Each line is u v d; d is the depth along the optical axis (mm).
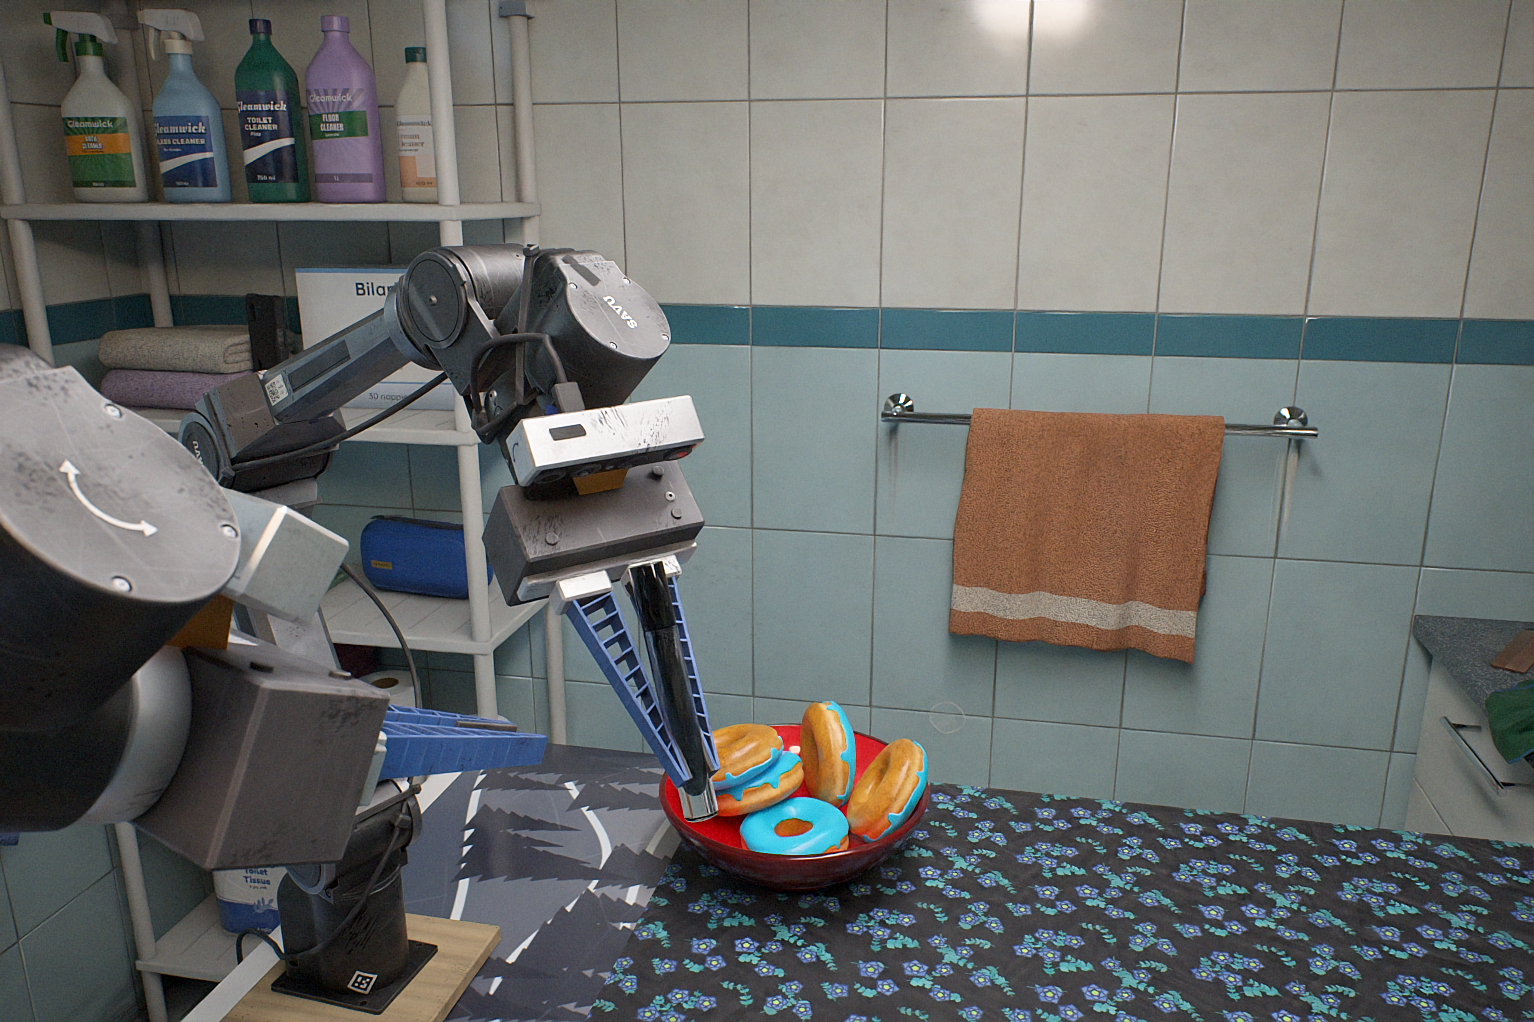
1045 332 1718
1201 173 1617
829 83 1684
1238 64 1571
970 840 1071
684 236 1788
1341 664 1762
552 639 1993
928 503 1824
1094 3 1587
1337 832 1084
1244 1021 839
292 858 304
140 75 1898
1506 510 1656
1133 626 1734
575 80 1757
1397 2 1515
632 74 1738
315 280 1749
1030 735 1896
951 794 1152
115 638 234
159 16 1642
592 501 563
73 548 224
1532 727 1338
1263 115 1582
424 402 1780
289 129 1647
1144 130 1617
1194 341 1679
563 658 2033
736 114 1723
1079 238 1673
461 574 1849
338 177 1631
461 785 1173
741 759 992
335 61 1592
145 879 2091
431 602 1875
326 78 1596
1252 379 1677
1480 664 1536
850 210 1727
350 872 820
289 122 1645
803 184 1731
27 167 1760
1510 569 1676
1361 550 1711
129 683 284
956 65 1643
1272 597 1756
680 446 557
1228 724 1823
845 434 1822
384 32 1796
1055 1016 844
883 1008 853
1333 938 931
